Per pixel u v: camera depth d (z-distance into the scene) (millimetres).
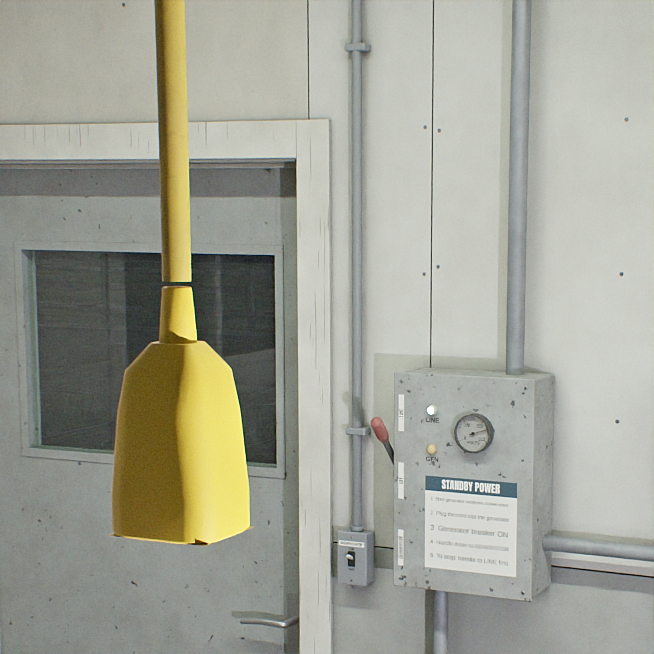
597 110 2901
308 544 3291
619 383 2953
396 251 3122
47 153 3448
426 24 3028
